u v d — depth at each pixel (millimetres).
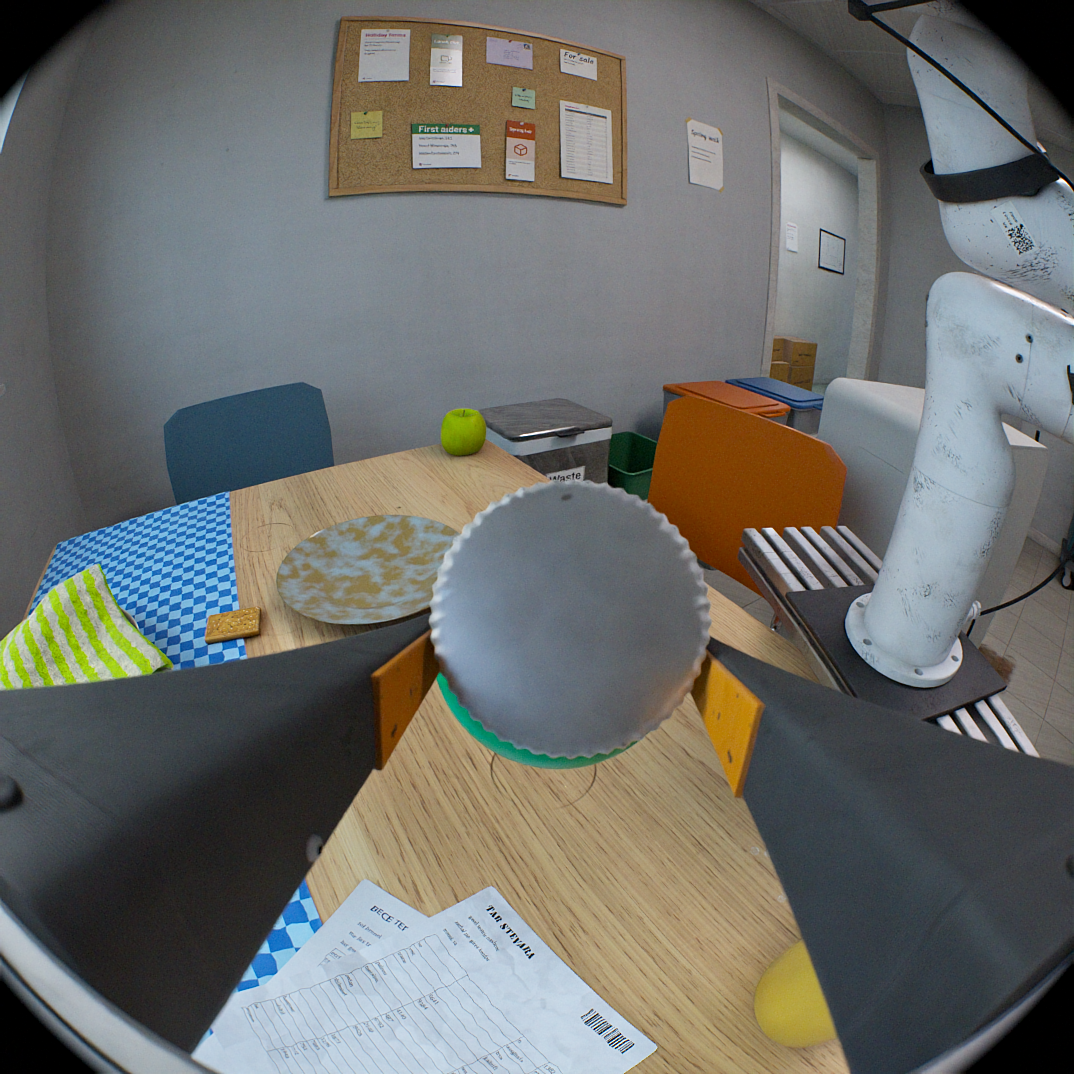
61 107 473
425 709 397
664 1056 161
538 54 1152
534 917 250
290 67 865
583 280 1656
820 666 411
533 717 86
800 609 429
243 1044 140
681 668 88
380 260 1310
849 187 4229
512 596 92
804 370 4464
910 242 2381
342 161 1099
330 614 472
